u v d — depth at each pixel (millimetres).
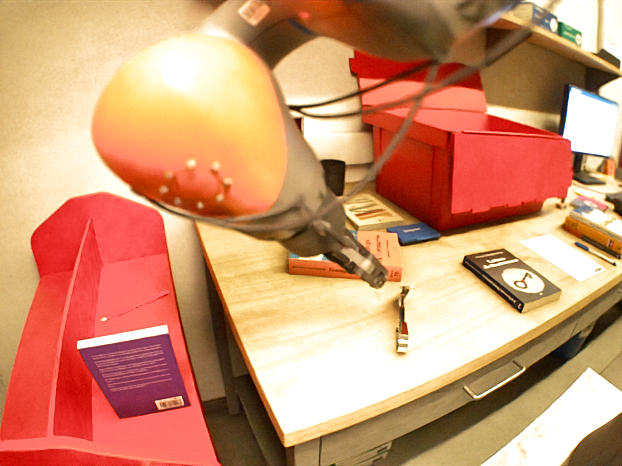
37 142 770
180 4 788
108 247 909
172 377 489
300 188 302
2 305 879
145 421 507
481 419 1188
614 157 2076
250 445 1298
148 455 305
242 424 1388
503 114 1418
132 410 500
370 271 389
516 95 1406
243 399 1273
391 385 479
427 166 887
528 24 135
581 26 1413
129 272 892
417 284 703
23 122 727
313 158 317
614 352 1430
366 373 499
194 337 1252
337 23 186
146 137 202
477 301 655
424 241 860
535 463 412
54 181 838
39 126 756
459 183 799
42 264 833
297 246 368
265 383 476
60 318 700
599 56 1203
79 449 261
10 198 786
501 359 622
